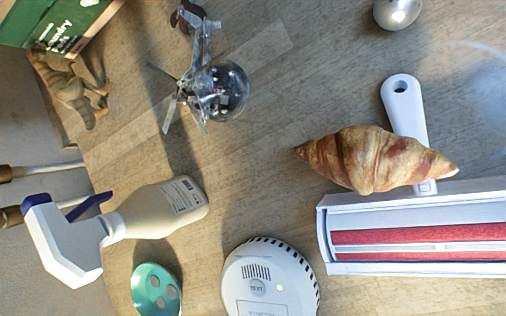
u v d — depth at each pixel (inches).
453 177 10.99
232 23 14.80
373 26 11.86
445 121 10.98
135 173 18.80
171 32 16.63
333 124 12.87
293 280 12.65
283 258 13.08
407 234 9.45
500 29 10.07
